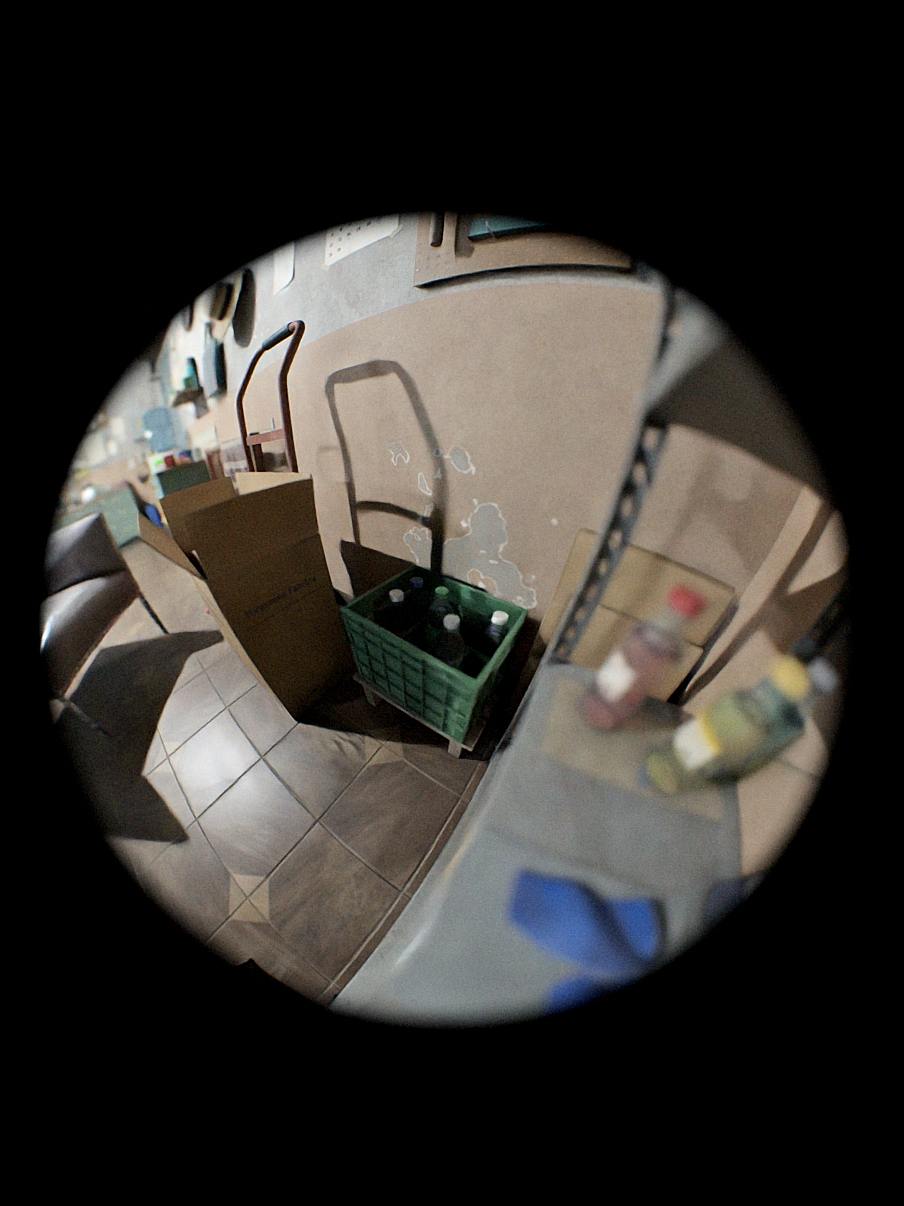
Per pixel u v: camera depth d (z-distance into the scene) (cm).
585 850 18.3
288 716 76.0
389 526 79.3
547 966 10.3
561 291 24.3
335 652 80.7
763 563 30.1
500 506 56.8
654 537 41.9
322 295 40.2
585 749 27.0
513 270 24.6
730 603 34.9
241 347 63.6
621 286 19.0
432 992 8.9
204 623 106.6
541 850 18.7
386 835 52.9
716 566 36.7
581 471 43.3
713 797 20.0
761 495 25.5
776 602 25.3
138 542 203.2
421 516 70.5
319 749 69.0
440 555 74.6
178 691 74.3
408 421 55.6
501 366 38.6
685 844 16.7
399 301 36.5
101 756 43.7
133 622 99.7
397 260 29.1
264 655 56.5
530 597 66.0
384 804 59.2
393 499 72.3
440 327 37.9
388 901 40.5
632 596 46.1
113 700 61.7
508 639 54.4
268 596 52.4
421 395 49.9
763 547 29.0
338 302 40.7
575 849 18.5
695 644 42.0
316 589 64.6
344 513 87.6
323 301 41.5
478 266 26.0
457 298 32.3
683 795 21.1
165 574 144.7
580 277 21.0
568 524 50.7
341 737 73.1
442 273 28.2
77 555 47.5
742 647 31.9
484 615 71.8
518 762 26.0
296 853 45.6
